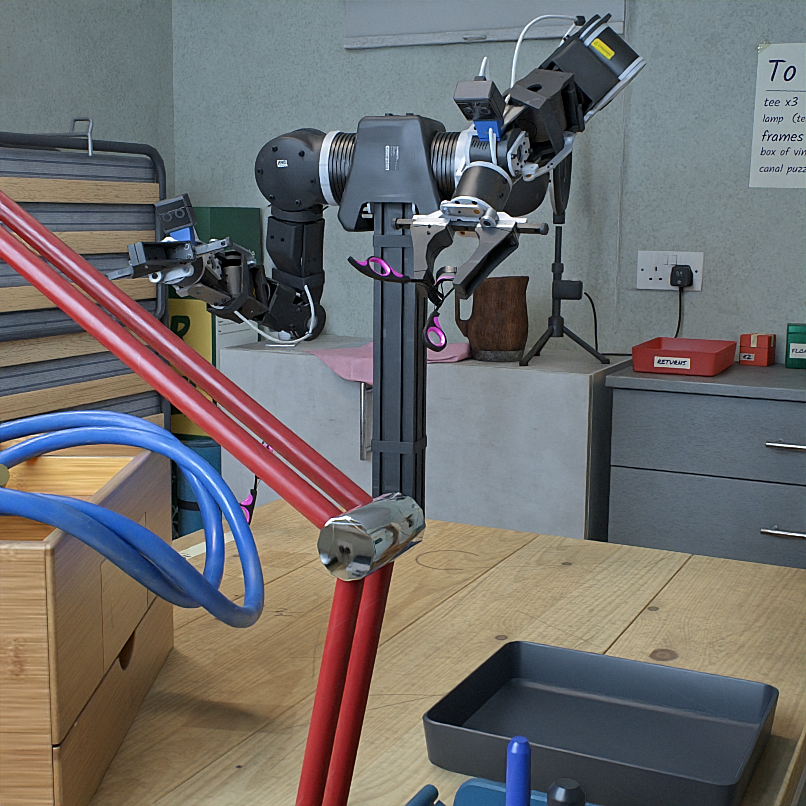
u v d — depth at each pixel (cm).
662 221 265.7
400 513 32.9
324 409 263.0
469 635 103.5
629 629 105.5
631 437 234.4
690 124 260.3
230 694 90.4
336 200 165.5
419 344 166.4
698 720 85.9
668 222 265.2
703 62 257.3
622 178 265.1
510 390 243.1
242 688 91.6
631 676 88.7
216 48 310.5
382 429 168.2
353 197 161.2
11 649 65.9
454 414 249.3
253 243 305.9
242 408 34.9
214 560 84.8
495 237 122.9
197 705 88.3
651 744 81.9
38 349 231.8
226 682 92.7
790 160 252.1
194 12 312.0
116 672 79.9
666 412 230.7
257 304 165.4
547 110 131.6
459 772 77.8
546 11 269.1
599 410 242.6
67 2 279.9
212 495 90.1
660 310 268.5
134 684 85.4
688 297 265.4
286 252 170.1
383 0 286.1
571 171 259.8
